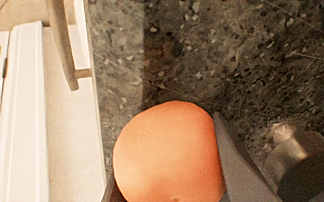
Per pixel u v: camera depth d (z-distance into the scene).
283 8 0.150
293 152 0.220
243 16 0.145
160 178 0.123
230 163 0.112
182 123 0.127
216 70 0.162
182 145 0.122
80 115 0.713
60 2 0.235
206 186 0.128
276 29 0.157
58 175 0.581
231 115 0.190
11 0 0.955
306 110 0.212
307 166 0.199
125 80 0.154
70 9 1.028
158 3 0.128
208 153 0.125
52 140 0.648
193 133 0.125
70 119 0.701
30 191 0.528
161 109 0.136
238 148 0.129
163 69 0.151
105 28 0.138
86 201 0.542
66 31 0.252
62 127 0.679
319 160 0.197
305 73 0.186
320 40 0.172
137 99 0.160
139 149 0.126
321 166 0.187
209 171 0.126
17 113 0.678
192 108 0.137
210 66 0.159
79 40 0.984
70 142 0.647
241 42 0.155
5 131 0.641
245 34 0.153
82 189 0.560
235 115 0.191
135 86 0.155
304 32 0.164
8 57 0.884
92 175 0.585
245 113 0.193
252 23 0.150
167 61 0.148
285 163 0.221
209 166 0.125
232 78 0.170
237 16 0.144
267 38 0.159
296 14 0.155
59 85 0.796
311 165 0.197
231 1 0.138
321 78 0.194
